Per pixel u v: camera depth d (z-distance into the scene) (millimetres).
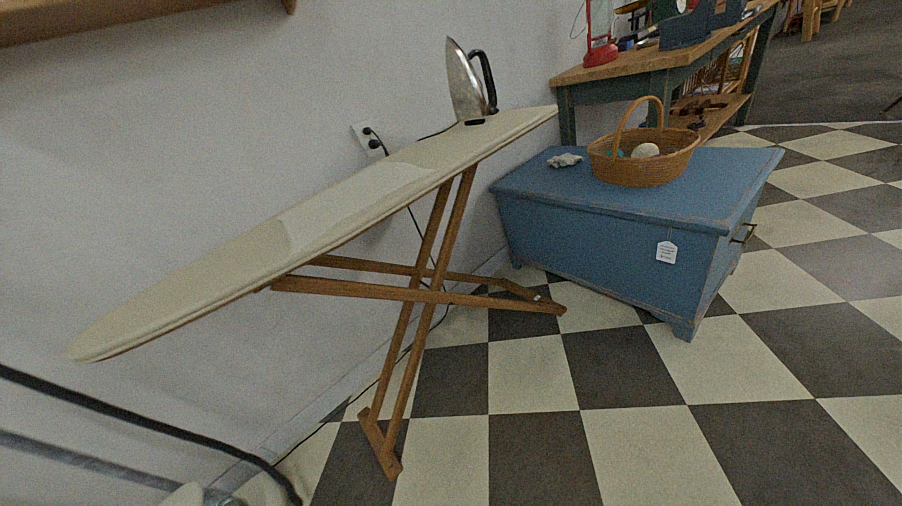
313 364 1081
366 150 917
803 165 1508
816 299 963
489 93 883
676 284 878
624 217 854
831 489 638
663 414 839
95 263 657
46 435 697
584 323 1156
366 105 908
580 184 1027
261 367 964
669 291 913
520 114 806
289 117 795
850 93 1936
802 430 725
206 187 734
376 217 558
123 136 623
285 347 993
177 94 653
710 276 823
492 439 922
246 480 1046
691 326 923
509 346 1176
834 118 1762
